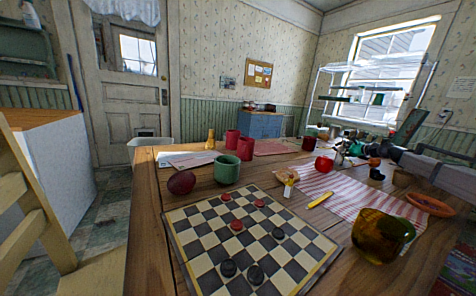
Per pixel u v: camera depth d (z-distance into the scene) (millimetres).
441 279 608
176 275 267
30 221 383
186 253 300
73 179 1159
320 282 280
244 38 2373
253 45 2475
